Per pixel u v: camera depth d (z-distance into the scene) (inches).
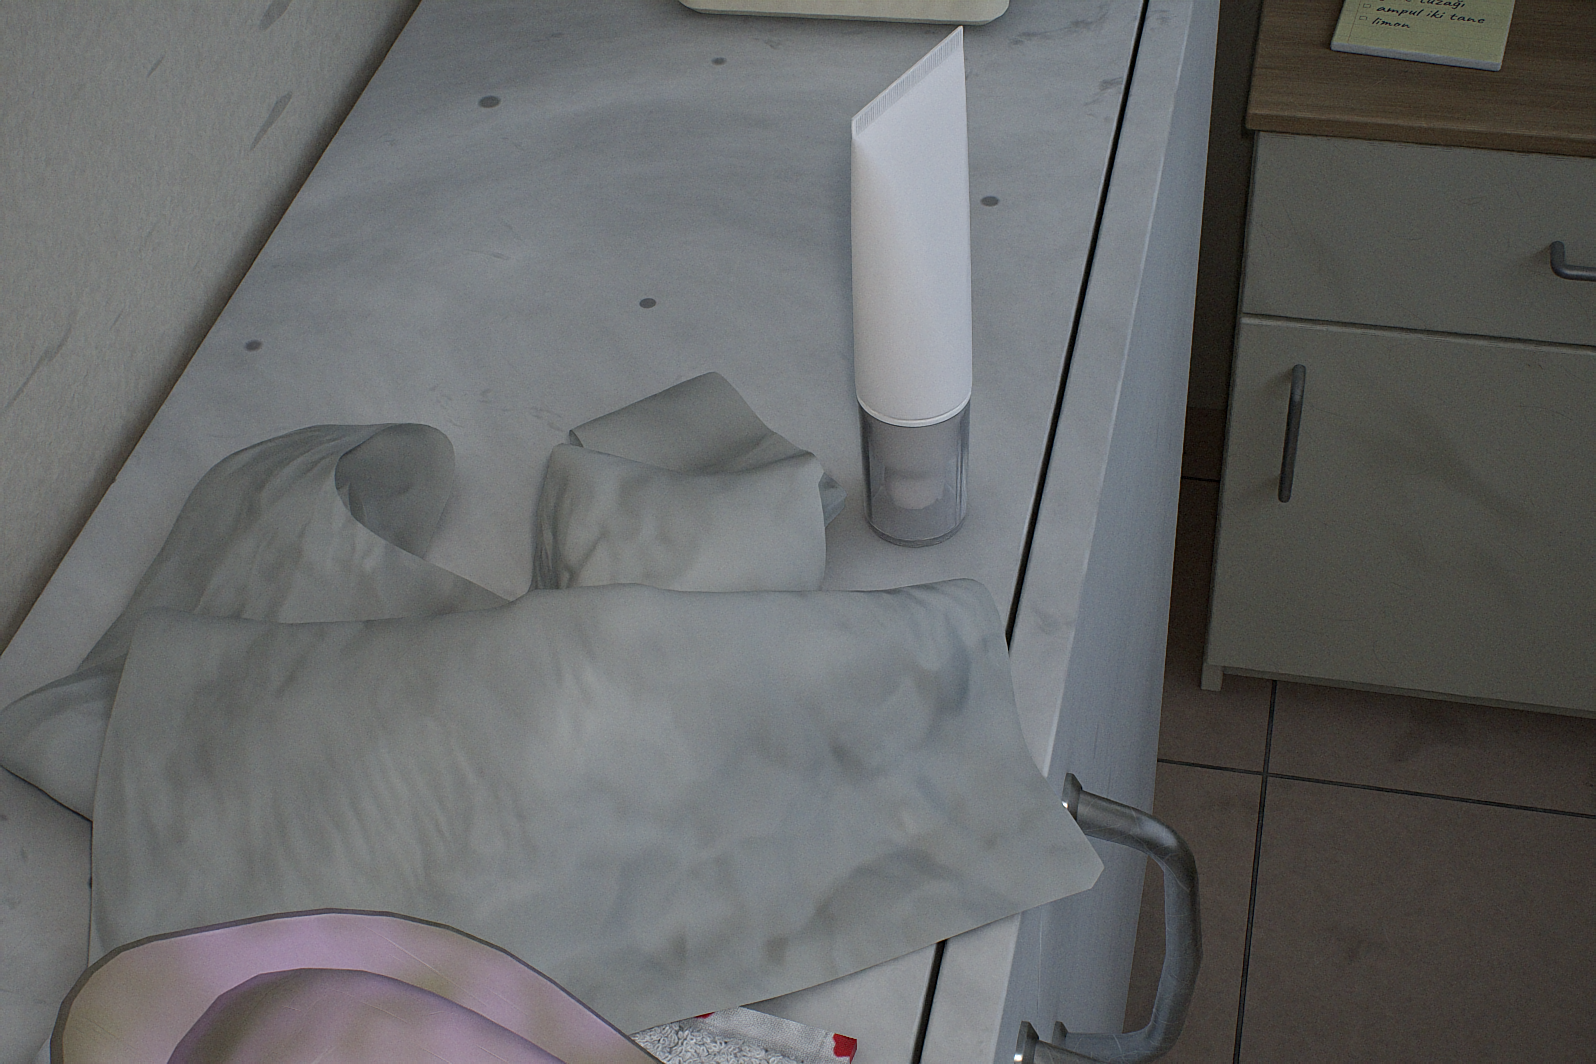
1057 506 29.41
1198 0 39.34
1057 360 31.39
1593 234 59.15
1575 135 57.23
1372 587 68.63
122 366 31.47
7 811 26.43
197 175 32.98
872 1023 23.80
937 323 26.57
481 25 38.40
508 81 37.12
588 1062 10.61
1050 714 26.85
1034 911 26.58
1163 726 72.94
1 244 28.17
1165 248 37.99
